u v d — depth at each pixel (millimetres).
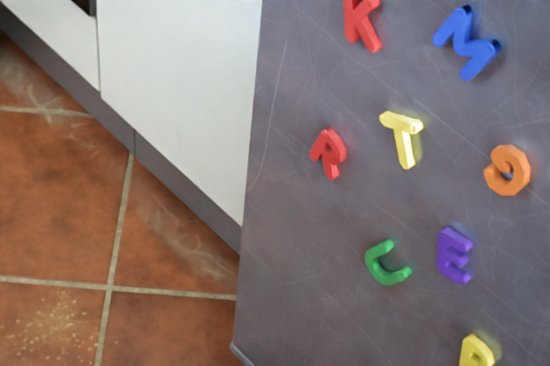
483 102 750
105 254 1413
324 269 1021
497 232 805
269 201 1038
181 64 1190
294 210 1011
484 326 873
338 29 833
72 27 1362
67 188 1482
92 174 1502
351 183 919
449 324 909
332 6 825
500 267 822
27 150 1522
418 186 851
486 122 758
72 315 1343
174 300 1374
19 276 1378
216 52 1124
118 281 1386
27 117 1564
